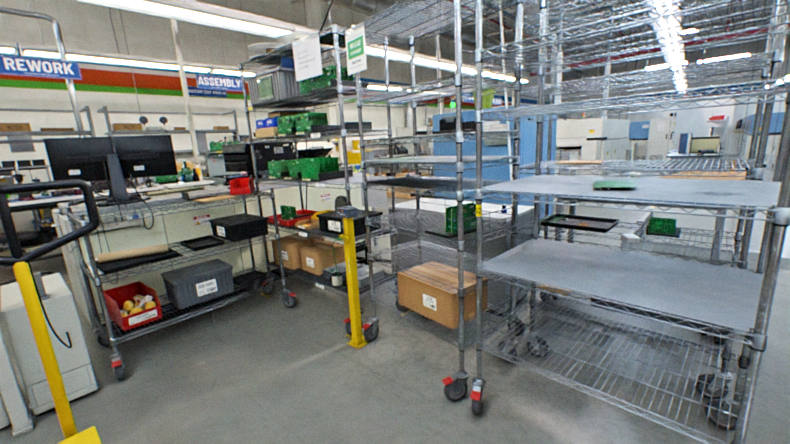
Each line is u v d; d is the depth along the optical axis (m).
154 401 1.906
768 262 0.930
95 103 6.631
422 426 1.642
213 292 2.593
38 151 6.146
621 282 1.344
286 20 9.241
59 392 1.131
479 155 1.470
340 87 2.115
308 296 3.143
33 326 1.073
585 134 7.481
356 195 4.166
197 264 2.743
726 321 1.039
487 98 4.461
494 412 1.702
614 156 8.282
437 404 1.773
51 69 4.167
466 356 2.152
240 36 8.431
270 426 1.691
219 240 2.643
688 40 1.392
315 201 3.747
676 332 2.284
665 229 1.963
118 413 1.831
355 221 2.415
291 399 1.865
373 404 1.797
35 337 1.081
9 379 1.677
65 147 2.458
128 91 6.974
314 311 2.850
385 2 7.716
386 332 2.475
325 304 2.966
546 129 4.705
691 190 1.198
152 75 7.234
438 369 2.044
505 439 1.547
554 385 1.863
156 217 2.691
